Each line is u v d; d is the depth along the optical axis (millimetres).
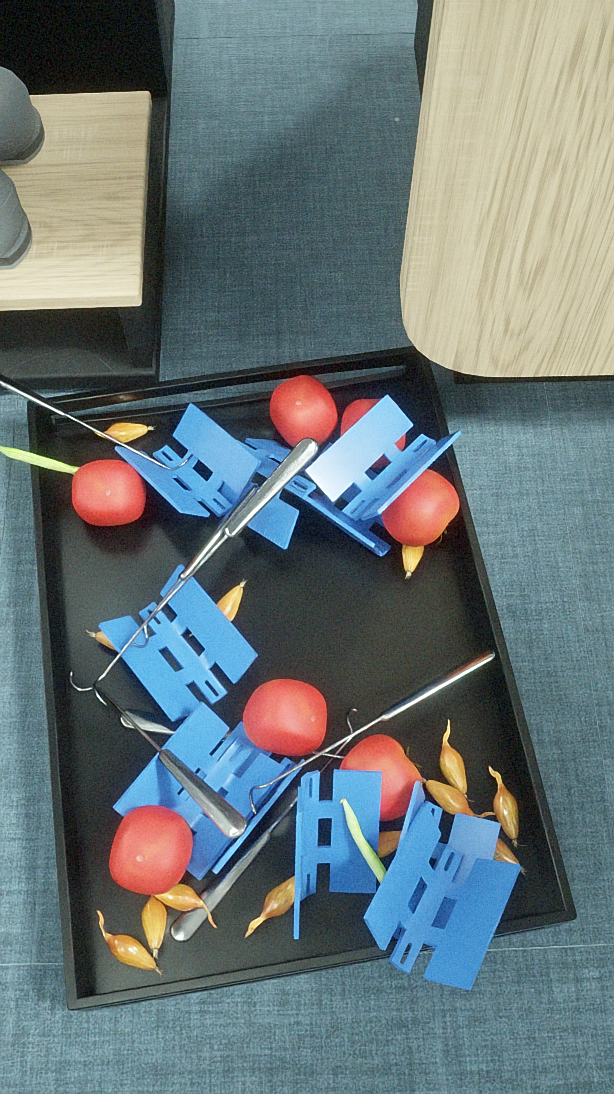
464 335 768
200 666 836
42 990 743
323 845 779
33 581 885
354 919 755
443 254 686
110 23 1007
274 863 773
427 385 907
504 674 791
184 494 868
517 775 796
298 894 697
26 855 785
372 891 761
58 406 893
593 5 516
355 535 837
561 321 755
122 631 828
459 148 602
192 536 892
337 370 927
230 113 1130
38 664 853
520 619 870
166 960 743
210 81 1152
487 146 601
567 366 808
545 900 761
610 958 752
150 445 932
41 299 837
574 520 910
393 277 1029
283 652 846
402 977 747
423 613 861
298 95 1142
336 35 1186
